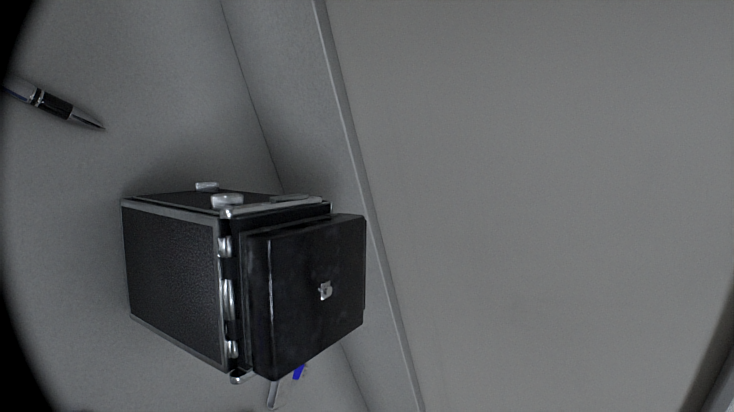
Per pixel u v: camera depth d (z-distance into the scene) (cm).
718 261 20.9
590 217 23.5
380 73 25.2
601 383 30.2
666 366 26.4
